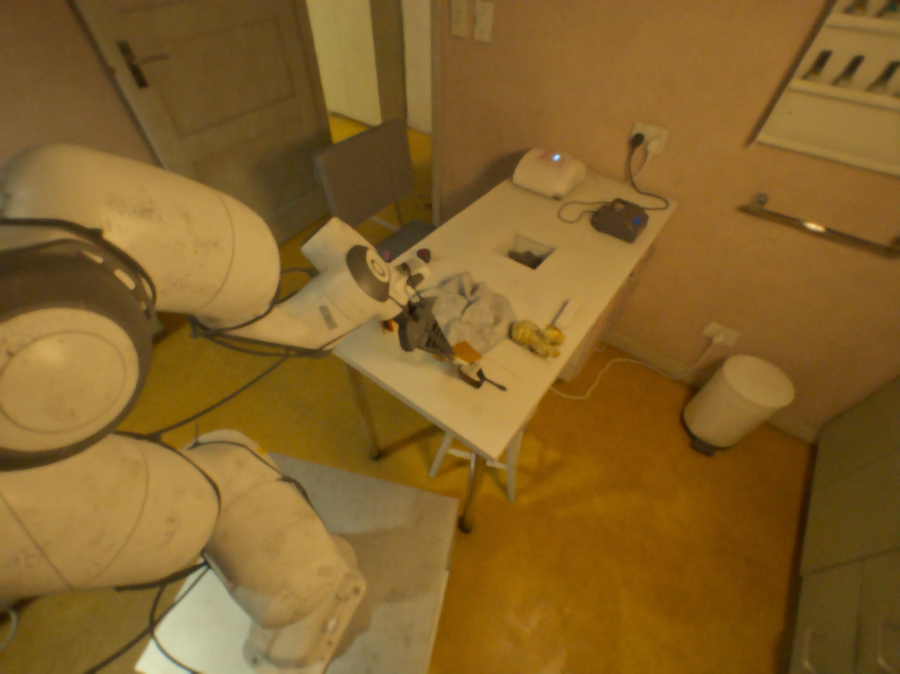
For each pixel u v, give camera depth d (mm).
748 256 1354
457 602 1241
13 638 1165
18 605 1217
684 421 1642
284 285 2194
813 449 1602
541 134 1535
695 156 1273
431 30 1539
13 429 169
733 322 1522
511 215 1305
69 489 244
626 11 1160
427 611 686
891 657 827
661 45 1159
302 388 1752
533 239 1233
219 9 1647
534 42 1356
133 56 1474
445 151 1862
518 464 1540
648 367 1861
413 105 3469
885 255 1138
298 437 1599
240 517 414
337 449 1568
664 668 1145
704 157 1260
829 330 1340
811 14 955
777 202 1216
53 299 178
